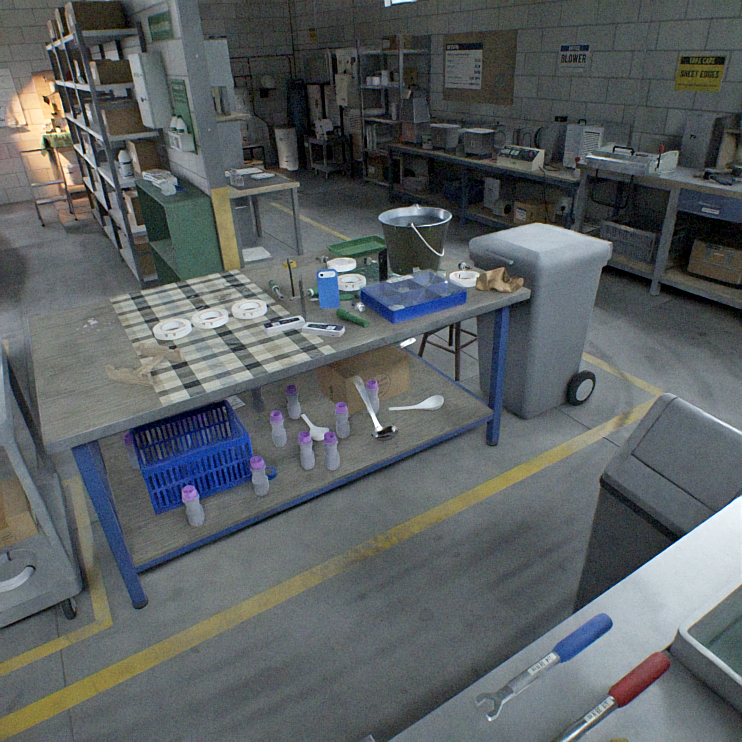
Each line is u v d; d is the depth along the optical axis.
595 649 0.874
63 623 1.919
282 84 9.247
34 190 8.038
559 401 2.895
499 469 2.526
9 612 1.758
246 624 1.893
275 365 1.814
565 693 0.817
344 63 7.534
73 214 7.136
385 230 2.389
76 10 3.901
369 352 2.687
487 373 2.944
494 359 2.455
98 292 4.672
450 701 0.815
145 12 3.682
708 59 3.938
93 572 2.110
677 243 4.236
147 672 1.754
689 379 3.106
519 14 5.226
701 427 1.389
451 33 6.066
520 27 5.262
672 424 1.442
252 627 1.882
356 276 2.409
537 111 5.390
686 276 3.954
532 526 2.221
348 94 7.388
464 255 5.068
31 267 5.340
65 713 1.647
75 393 1.720
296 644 1.821
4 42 7.174
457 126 5.673
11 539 2.048
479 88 5.928
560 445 2.654
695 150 3.941
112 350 1.964
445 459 2.604
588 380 2.863
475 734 0.774
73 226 6.608
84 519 2.358
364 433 2.461
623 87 4.563
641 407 2.893
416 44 6.613
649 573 0.994
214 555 2.162
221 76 4.134
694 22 3.947
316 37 8.511
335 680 1.710
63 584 1.824
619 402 2.942
